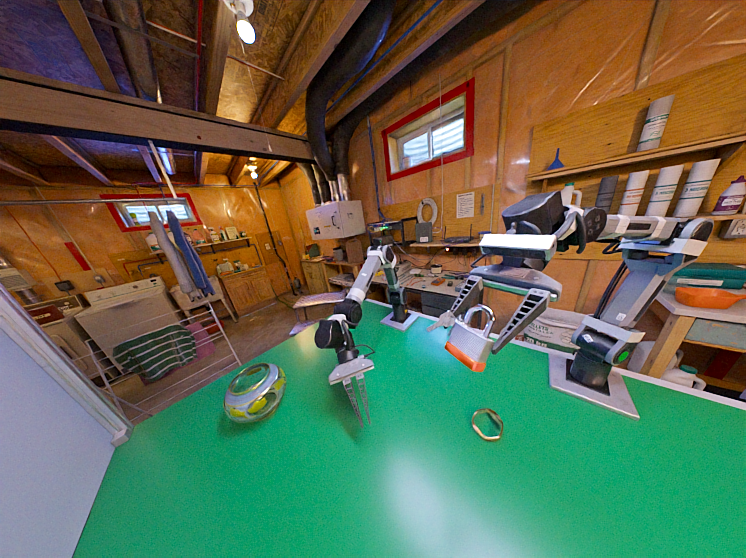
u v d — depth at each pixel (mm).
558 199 256
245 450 437
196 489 375
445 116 1567
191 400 607
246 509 337
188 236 2767
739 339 642
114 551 303
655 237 313
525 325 220
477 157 1392
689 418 362
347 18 844
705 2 689
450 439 401
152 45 1000
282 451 425
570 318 1208
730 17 668
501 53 1134
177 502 358
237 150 1489
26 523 273
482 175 1413
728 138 671
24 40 868
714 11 681
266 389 483
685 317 705
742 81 683
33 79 834
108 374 1974
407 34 1084
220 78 1049
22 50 905
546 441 369
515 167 1275
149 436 501
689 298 696
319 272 3069
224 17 759
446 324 259
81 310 2008
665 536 244
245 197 3410
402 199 1969
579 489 299
